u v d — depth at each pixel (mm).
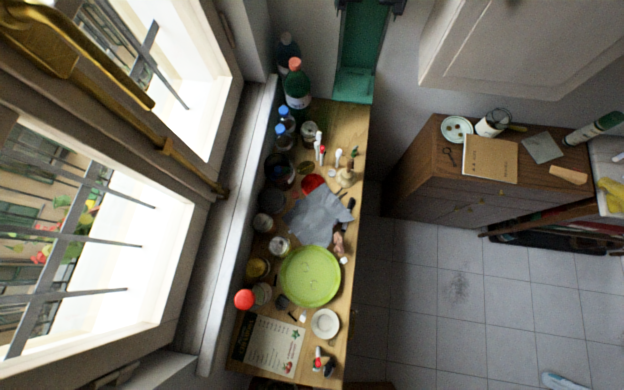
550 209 1216
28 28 204
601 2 420
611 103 840
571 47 500
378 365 1465
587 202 981
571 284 1569
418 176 1064
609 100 830
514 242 1646
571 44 494
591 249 1603
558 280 1578
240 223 652
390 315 1540
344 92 821
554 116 936
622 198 867
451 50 548
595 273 1585
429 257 1634
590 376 1429
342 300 807
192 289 608
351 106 1016
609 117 798
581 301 1541
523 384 1425
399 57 792
